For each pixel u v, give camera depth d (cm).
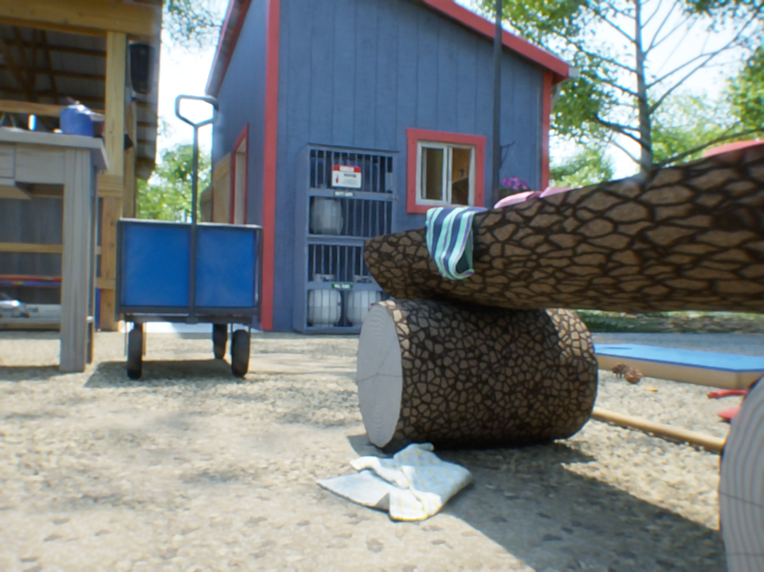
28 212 533.5
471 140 652.3
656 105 1419.1
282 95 595.0
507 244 99.9
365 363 143.4
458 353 126.6
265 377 258.8
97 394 207.4
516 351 130.7
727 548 53.8
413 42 636.0
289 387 229.8
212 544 83.0
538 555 81.0
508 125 667.9
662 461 131.2
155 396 203.1
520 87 672.7
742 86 4820.5
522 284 104.3
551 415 134.1
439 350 125.8
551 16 1580.7
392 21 629.3
